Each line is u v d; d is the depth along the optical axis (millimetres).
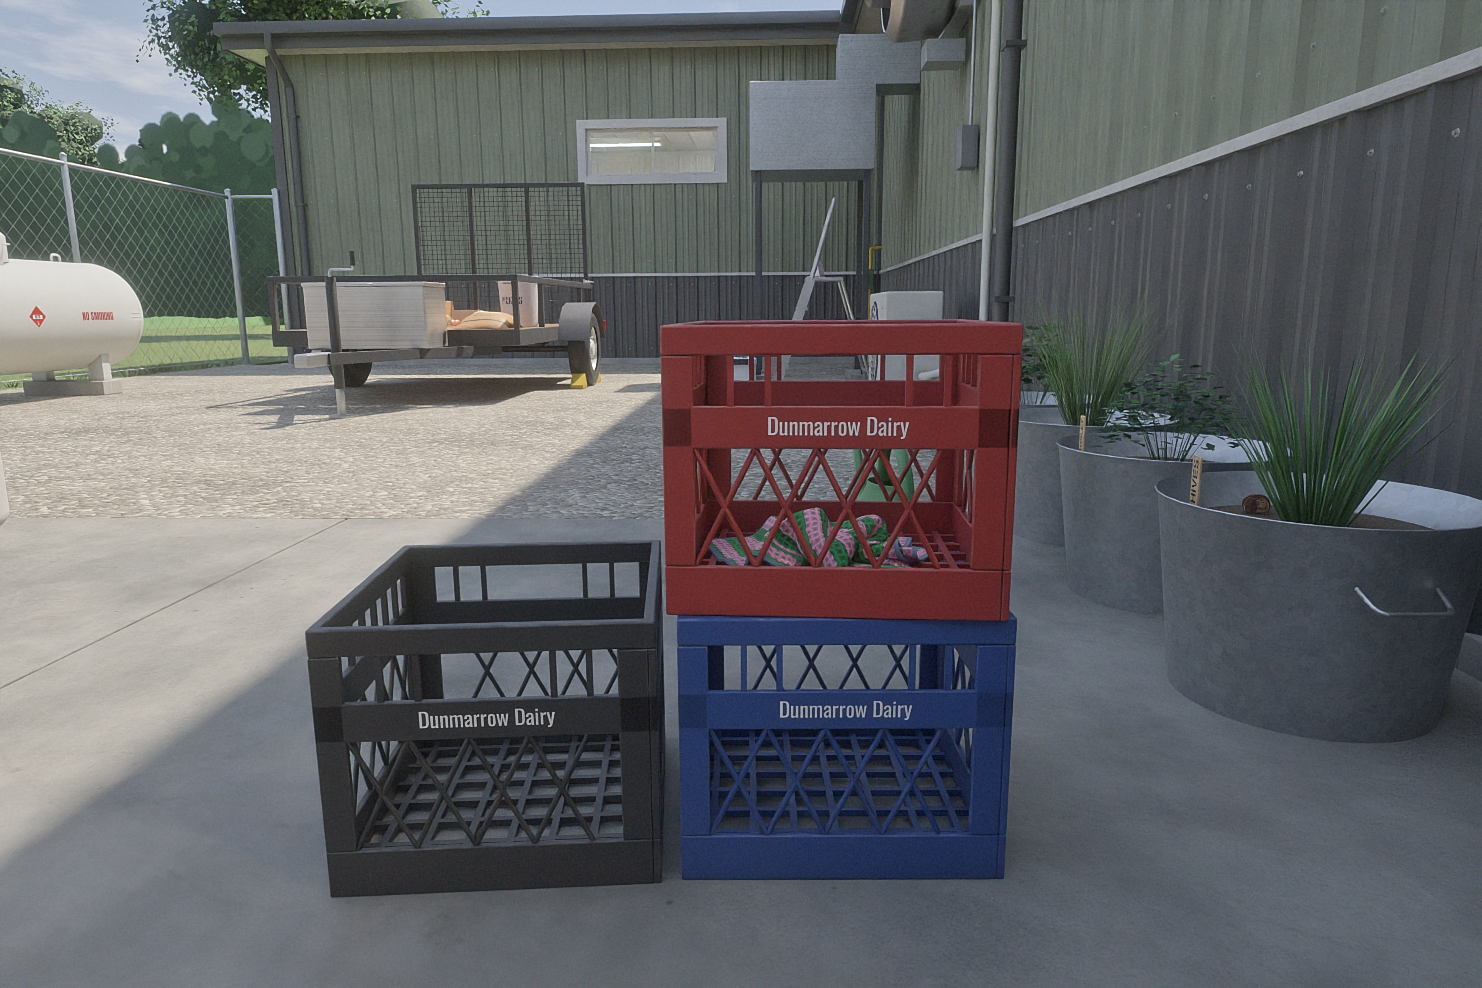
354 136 10006
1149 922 891
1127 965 833
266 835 1050
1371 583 1187
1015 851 1009
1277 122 2083
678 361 871
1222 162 2346
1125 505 1755
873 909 913
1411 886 943
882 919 898
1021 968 830
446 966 838
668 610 919
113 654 1611
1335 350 1859
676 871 977
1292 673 1255
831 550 991
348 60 9862
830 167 7162
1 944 871
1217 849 1010
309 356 4781
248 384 7687
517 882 945
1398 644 1209
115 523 2618
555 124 9894
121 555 2271
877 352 856
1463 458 1522
